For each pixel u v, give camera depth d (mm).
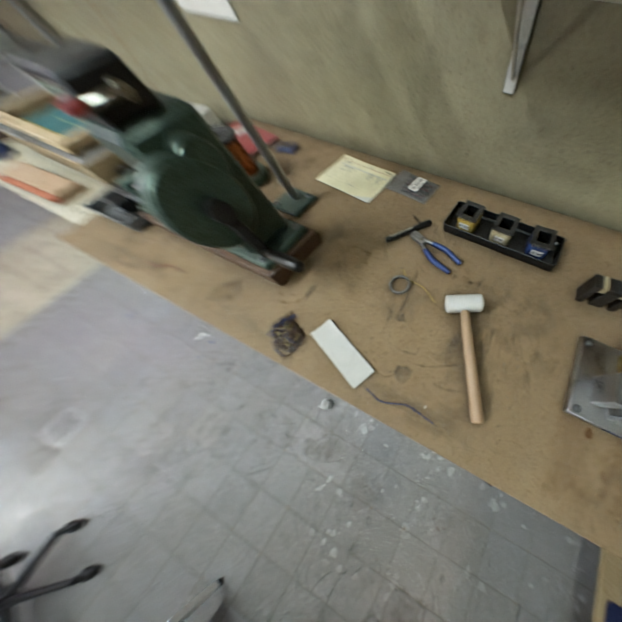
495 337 399
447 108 449
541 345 393
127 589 878
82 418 1136
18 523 965
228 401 1167
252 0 440
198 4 488
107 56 203
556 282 447
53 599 868
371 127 558
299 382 1205
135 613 851
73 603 863
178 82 725
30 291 1459
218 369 1237
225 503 989
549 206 528
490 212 497
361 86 486
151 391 1191
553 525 950
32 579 892
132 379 1218
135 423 1126
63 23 729
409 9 355
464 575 888
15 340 1317
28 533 951
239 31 502
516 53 322
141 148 239
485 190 566
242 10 463
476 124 450
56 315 1384
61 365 1253
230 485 1016
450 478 1022
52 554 923
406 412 349
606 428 325
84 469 1046
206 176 279
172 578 891
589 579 881
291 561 909
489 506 978
